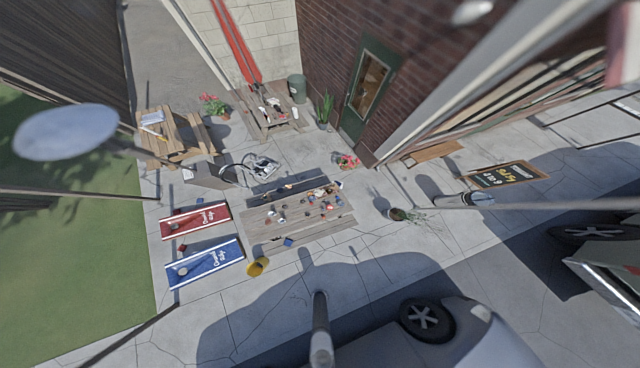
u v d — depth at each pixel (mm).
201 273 2159
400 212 2232
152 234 2572
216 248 2343
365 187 2918
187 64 4530
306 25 2340
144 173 3044
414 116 1526
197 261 2220
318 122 3287
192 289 2256
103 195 2066
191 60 4612
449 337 1559
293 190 2452
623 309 1661
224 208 2652
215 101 168
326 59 2349
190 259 2218
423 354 1442
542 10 682
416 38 1164
